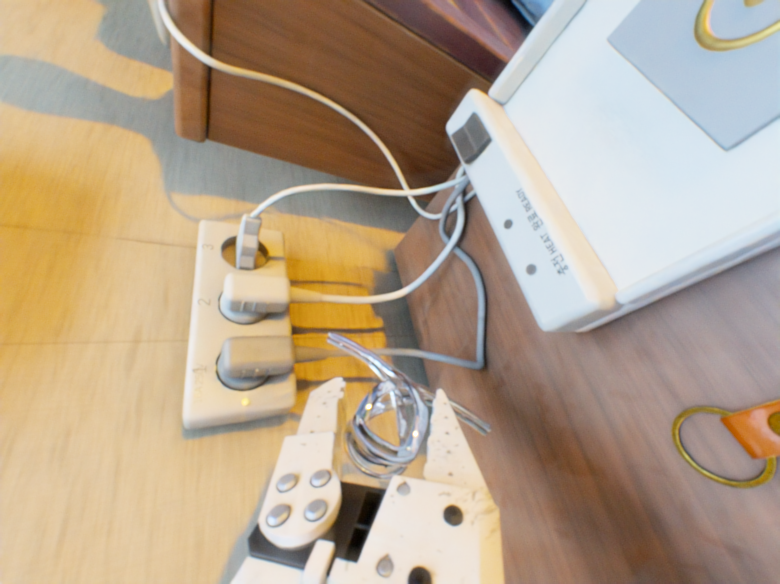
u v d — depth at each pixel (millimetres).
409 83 278
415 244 366
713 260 125
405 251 384
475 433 271
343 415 152
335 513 85
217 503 209
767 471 128
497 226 197
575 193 190
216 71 237
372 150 329
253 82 249
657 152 156
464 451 114
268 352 210
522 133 225
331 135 304
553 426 212
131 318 238
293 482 91
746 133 128
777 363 131
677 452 156
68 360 208
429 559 74
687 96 145
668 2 153
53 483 178
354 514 90
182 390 231
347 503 93
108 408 206
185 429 221
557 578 204
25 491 172
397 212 483
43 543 166
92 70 333
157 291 256
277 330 251
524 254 179
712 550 144
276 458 239
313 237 371
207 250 255
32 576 160
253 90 254
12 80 284
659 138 156
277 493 89
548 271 166
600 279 157
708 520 146
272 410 226
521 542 227
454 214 310
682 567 152
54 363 204
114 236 261
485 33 290
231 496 215
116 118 318
